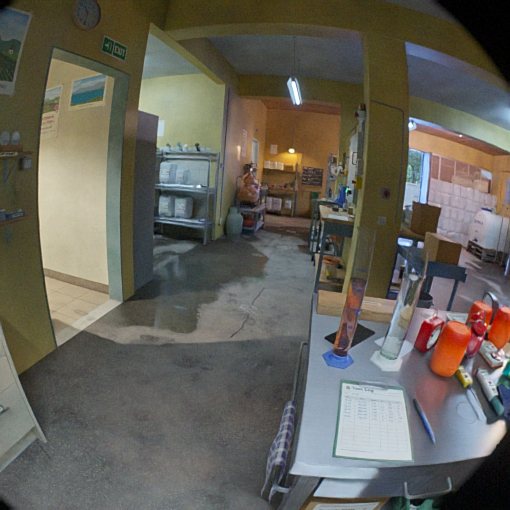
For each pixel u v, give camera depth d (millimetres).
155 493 934
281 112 8349
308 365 645
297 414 1151
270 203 8708
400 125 2067
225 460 1168
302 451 400
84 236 2748
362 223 2401
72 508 741
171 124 4943
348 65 3745
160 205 5034
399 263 3542
